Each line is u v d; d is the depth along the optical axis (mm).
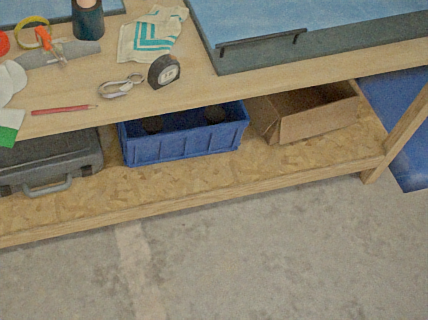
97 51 1226
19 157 1590
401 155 2008
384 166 1833
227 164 1718
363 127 1812
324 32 1257
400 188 1930
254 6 1305
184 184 1673
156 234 1811
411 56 1241
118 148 1747
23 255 1761
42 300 1676
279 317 1657
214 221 1843
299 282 1722
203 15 1284
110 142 1760
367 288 1714
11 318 1643
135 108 1141
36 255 1762
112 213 1631
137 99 1155
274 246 1793
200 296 1691
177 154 1695
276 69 1212
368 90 2190
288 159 1733
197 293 1697
